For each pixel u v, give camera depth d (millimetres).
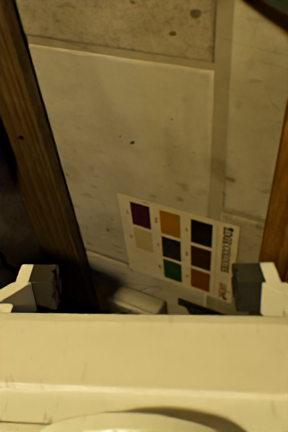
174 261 793
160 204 704
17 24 570
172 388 161
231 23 452
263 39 446
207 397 159
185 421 137
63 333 189
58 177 757
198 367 167
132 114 599
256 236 652
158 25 490
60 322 195
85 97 617
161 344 178
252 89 490
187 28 477
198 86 520
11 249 881
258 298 219
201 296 837
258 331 177
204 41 478
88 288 993
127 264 887
